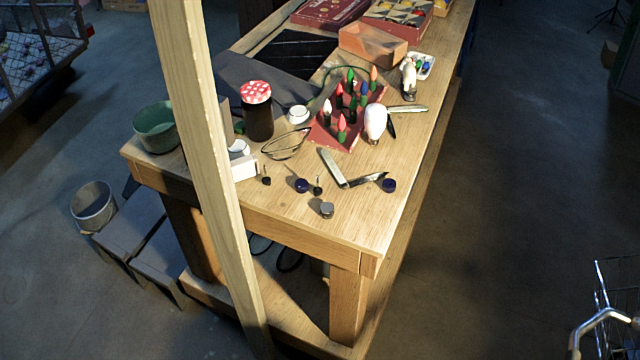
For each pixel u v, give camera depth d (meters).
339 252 0.868
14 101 2.078
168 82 0.681
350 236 0.828
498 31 3.419
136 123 0.984
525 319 1.587
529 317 1.594
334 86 1.186
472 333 1.563
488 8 3.794
